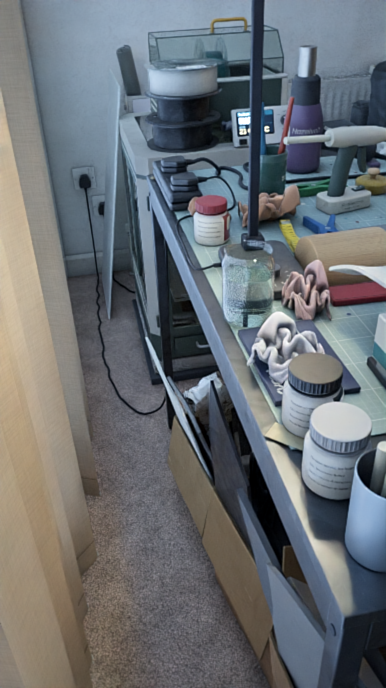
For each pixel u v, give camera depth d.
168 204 1.136
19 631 0.545
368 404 0.642
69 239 2.498
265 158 1.075
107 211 2.243
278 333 0.695
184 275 1.004
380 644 0.484
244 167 1.316
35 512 0.726
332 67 2.325
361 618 0.449
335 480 0.521
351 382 0.662
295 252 0.924
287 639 0.723
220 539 1.142
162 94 1.495
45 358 1.010
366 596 0.459
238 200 1.167
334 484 0.524
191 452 1.313
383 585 0.466
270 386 0.662
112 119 2.013
